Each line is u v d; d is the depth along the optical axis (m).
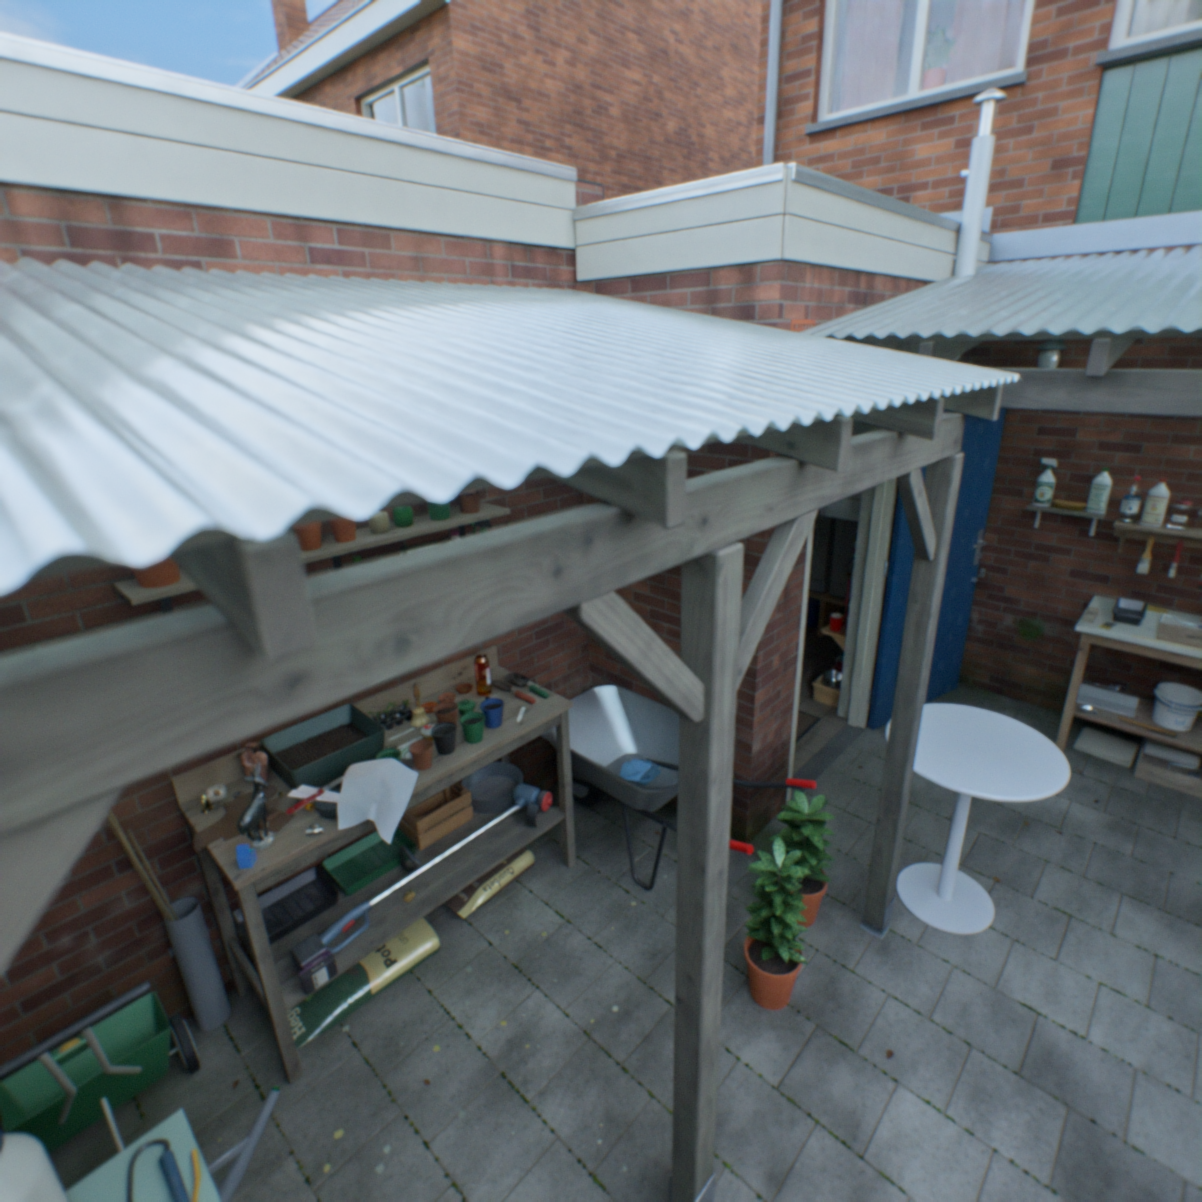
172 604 2.160
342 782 2.394
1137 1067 2.274
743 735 3.128
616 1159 2.046
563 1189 1.976
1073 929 2.804
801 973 2.637
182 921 2.289
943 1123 2.122
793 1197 1.947
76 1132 2.049
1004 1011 2.470
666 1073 2.284
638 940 2.794
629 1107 2.184
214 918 2.490
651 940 2.793
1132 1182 1.965
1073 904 2.928
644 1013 2.490
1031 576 4.322
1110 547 3.990
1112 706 3.971
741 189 2.426
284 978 2.302
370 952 2.412
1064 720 3.923
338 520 2.361
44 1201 1.169
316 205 2.204
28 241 1.731
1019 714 4.402
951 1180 1.978
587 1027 2.443
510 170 2.711
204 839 2.121
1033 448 4.129
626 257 2.855
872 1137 2.090
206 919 2.468
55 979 2.144
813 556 5.516
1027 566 4.323
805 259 2.498
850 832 3.381
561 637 3.568
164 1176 1.381
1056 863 3.156
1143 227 3.521
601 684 3.758
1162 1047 2.334
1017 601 4.418
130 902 2.261
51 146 1.712
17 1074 2.033
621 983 2.608
